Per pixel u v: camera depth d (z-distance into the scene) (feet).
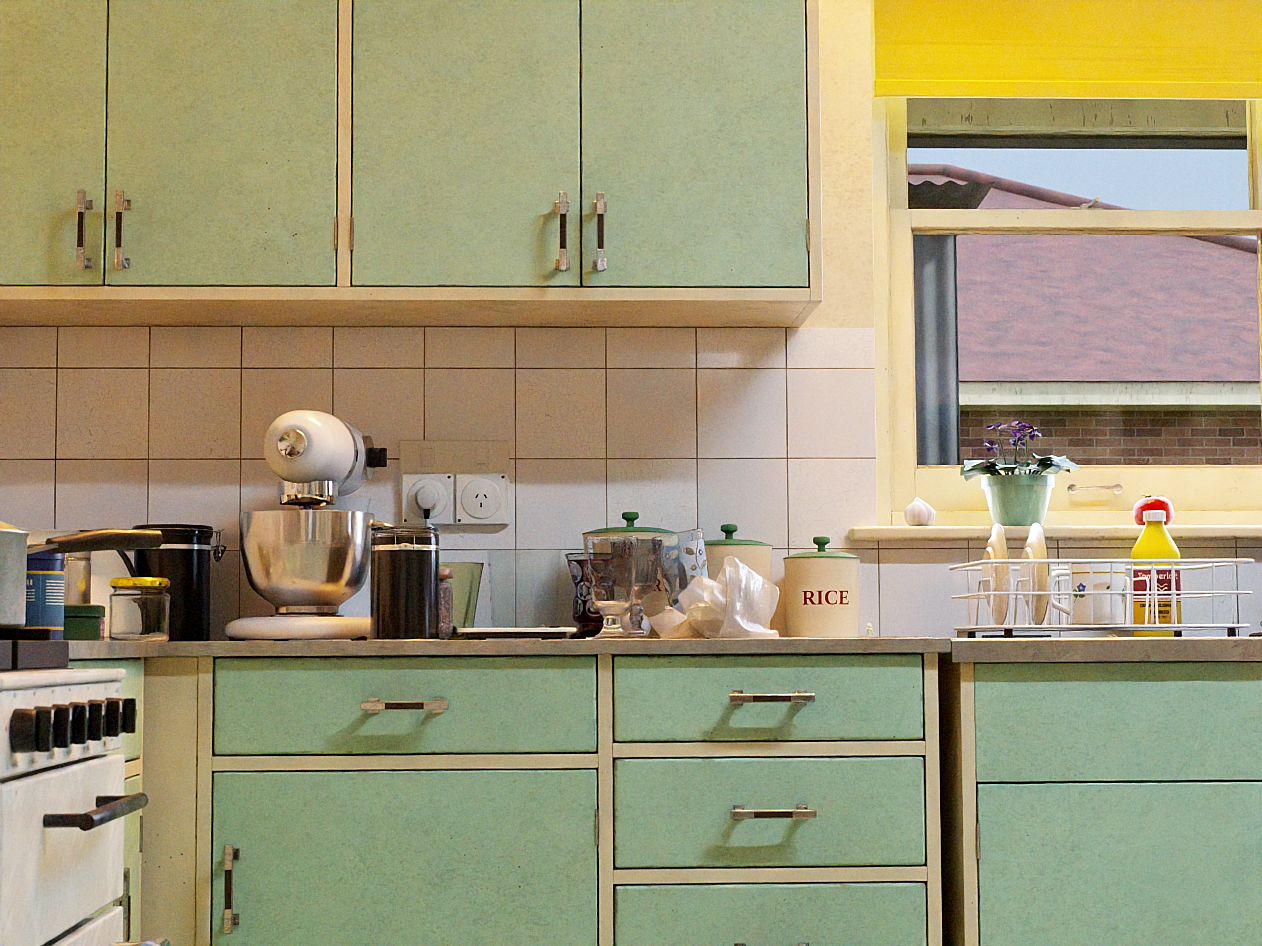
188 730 10.239
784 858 10.300
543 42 11.292
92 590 11.036
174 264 11.118
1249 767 10.447
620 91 11.290
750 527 12.068
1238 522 12.652
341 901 10.200
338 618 10.641
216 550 11.580
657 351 12.121
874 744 10.370
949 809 10.689
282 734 10.241
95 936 7.227
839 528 12.089
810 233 11.280
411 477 11.951
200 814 10.205
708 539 12.053
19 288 11.078
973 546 12.115
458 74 11.259
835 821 10.324
